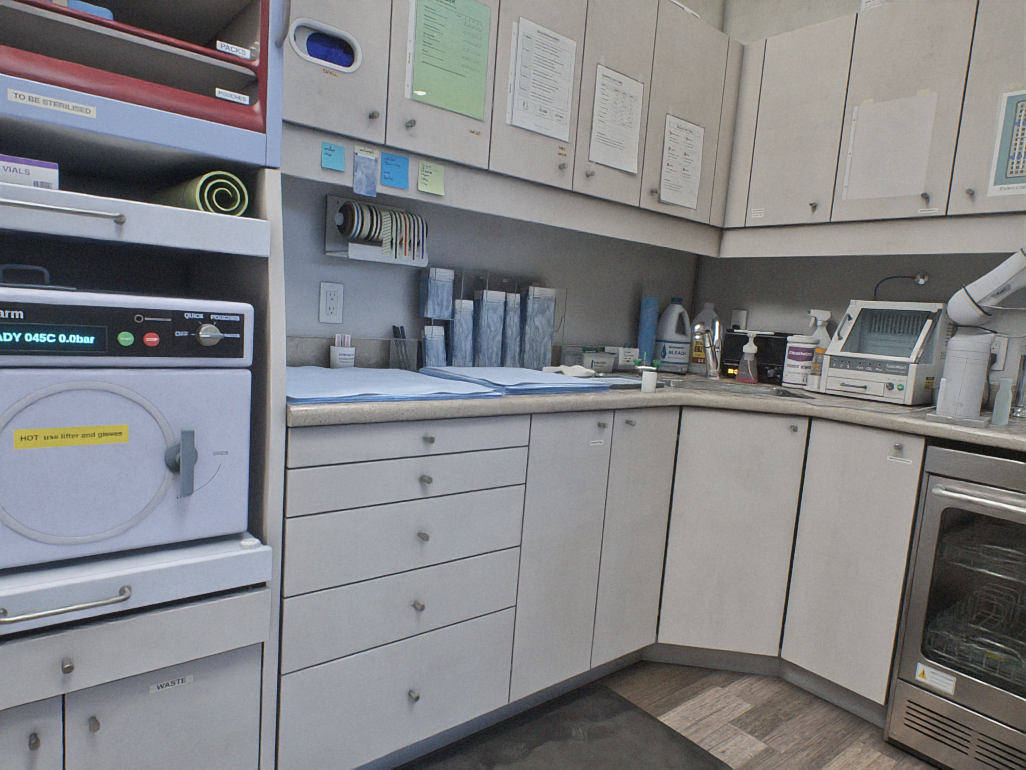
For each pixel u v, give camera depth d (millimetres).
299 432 1242
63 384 1006
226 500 1189
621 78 2044
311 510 1280
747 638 2063
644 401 1854
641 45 2082
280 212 1217
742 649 2069
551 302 2335
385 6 1529
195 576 1122
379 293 1995
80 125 1017
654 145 2187
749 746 1769
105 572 1050
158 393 1093
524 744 1687
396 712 1480
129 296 1054
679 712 1901
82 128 1020
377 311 1999
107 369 1048
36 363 984
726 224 2491
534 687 1761
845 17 2142
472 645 1598
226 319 1142
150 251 1574
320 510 1292
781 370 2505
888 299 2371
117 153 1202
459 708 1600
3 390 962
